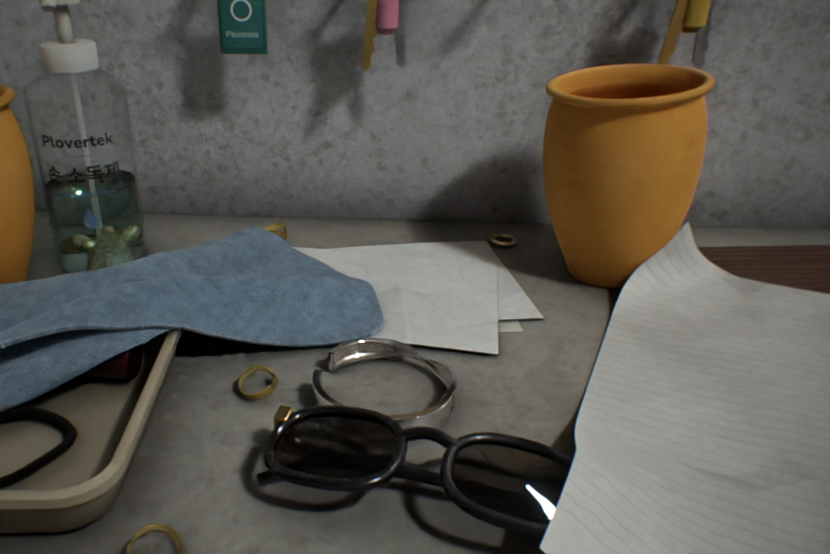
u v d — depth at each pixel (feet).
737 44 1.521
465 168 1.679
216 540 0.855
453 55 1.568
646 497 0.882
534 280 1.450
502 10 1.521
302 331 1.222
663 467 0.959
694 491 0.924
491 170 1.676
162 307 1.125
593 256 1.372
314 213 1.758
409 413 1.004
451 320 1.290
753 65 1.537
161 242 1.622
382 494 0.920
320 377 1.087
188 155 1.716
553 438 1.017
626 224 1.298
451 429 1.034
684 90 1.332
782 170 1.630
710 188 1.659
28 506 0.810
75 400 1.089
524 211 1.715
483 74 1.581
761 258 1.508
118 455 0.867
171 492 0.925
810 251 1.537
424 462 0.972
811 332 1.246
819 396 1.085
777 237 1.633
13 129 1.253
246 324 1.188
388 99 1.620
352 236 1.649
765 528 0.874
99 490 0.826
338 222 1.724
